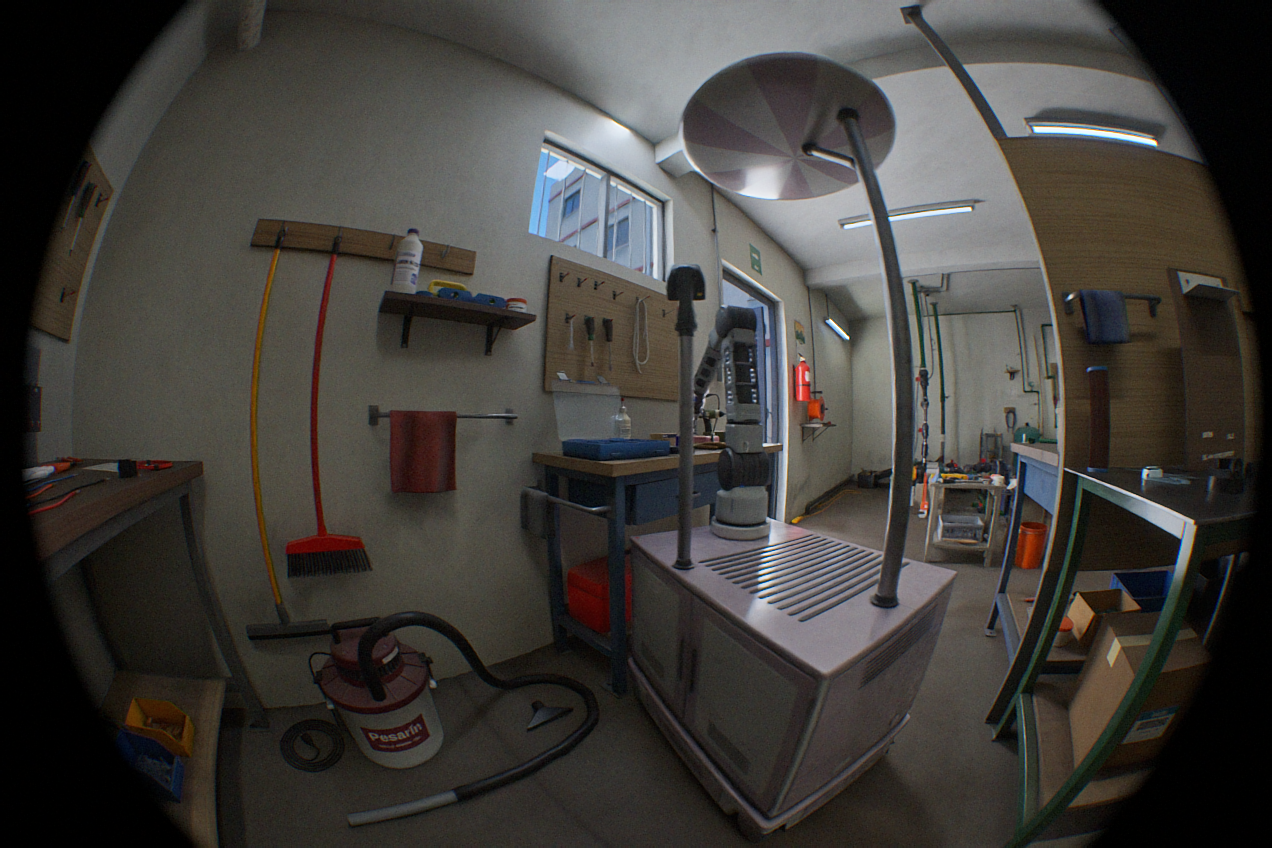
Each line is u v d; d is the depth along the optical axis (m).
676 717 0.747
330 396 0.789
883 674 0.443
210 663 0.334
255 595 0.545
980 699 0.591
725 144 0.711
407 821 0.337
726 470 1.034
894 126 0.536
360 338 0.850
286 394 0.685
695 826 0.465
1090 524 0.395
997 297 3.110
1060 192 0.378
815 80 0.460
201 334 0.450
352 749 0.493
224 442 0.529
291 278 0.660
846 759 0.439
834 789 0.431
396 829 0.297
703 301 2.114
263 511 0.614
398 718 0.542
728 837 0.417
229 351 0.533
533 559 1.293
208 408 0.486
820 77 0.450
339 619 0.744
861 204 2.163
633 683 1.037
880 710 0.466
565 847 0.389
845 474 4.969
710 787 0.538
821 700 0.371
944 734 0.531
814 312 3.822
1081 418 0.444
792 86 0.489
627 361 1.634
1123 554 0.280
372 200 0.811
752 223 2.702
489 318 1.073
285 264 0.637
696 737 0.650
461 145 1.003
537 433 1.321
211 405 0.494
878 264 2.991
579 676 1.119
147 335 0.282
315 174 0.638
